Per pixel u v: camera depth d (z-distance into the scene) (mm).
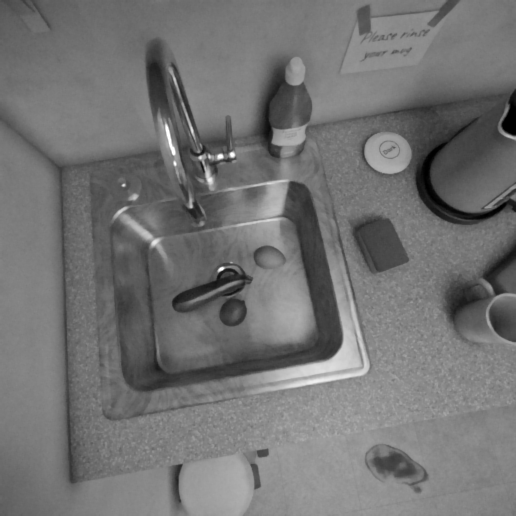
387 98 663
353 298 612
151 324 773
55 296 608
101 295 626
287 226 833
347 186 670
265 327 775
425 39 533
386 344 595
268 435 565
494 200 569
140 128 625
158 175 684
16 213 541
